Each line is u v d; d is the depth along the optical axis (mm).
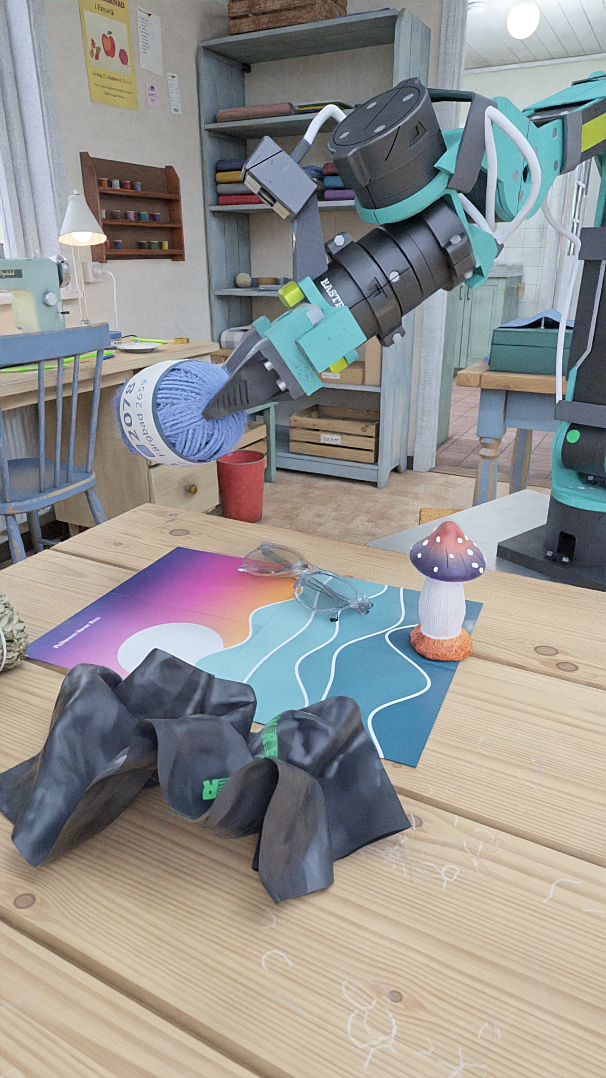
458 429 4234
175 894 306
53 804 325
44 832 317
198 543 676
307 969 274
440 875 315
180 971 274
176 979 271
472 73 5575
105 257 2546
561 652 489
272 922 293
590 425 670
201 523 725
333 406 3483
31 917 296
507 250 5928
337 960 278
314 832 312
